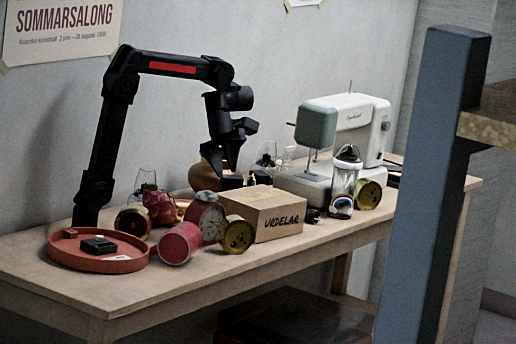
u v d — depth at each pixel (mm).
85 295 3139
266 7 4200
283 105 4426
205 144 3612
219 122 3571
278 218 3706
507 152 5307
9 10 3279
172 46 3854
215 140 3577
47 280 3194
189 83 3967
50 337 3730
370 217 4042
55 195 3597
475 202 5169
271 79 4327
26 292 3231
